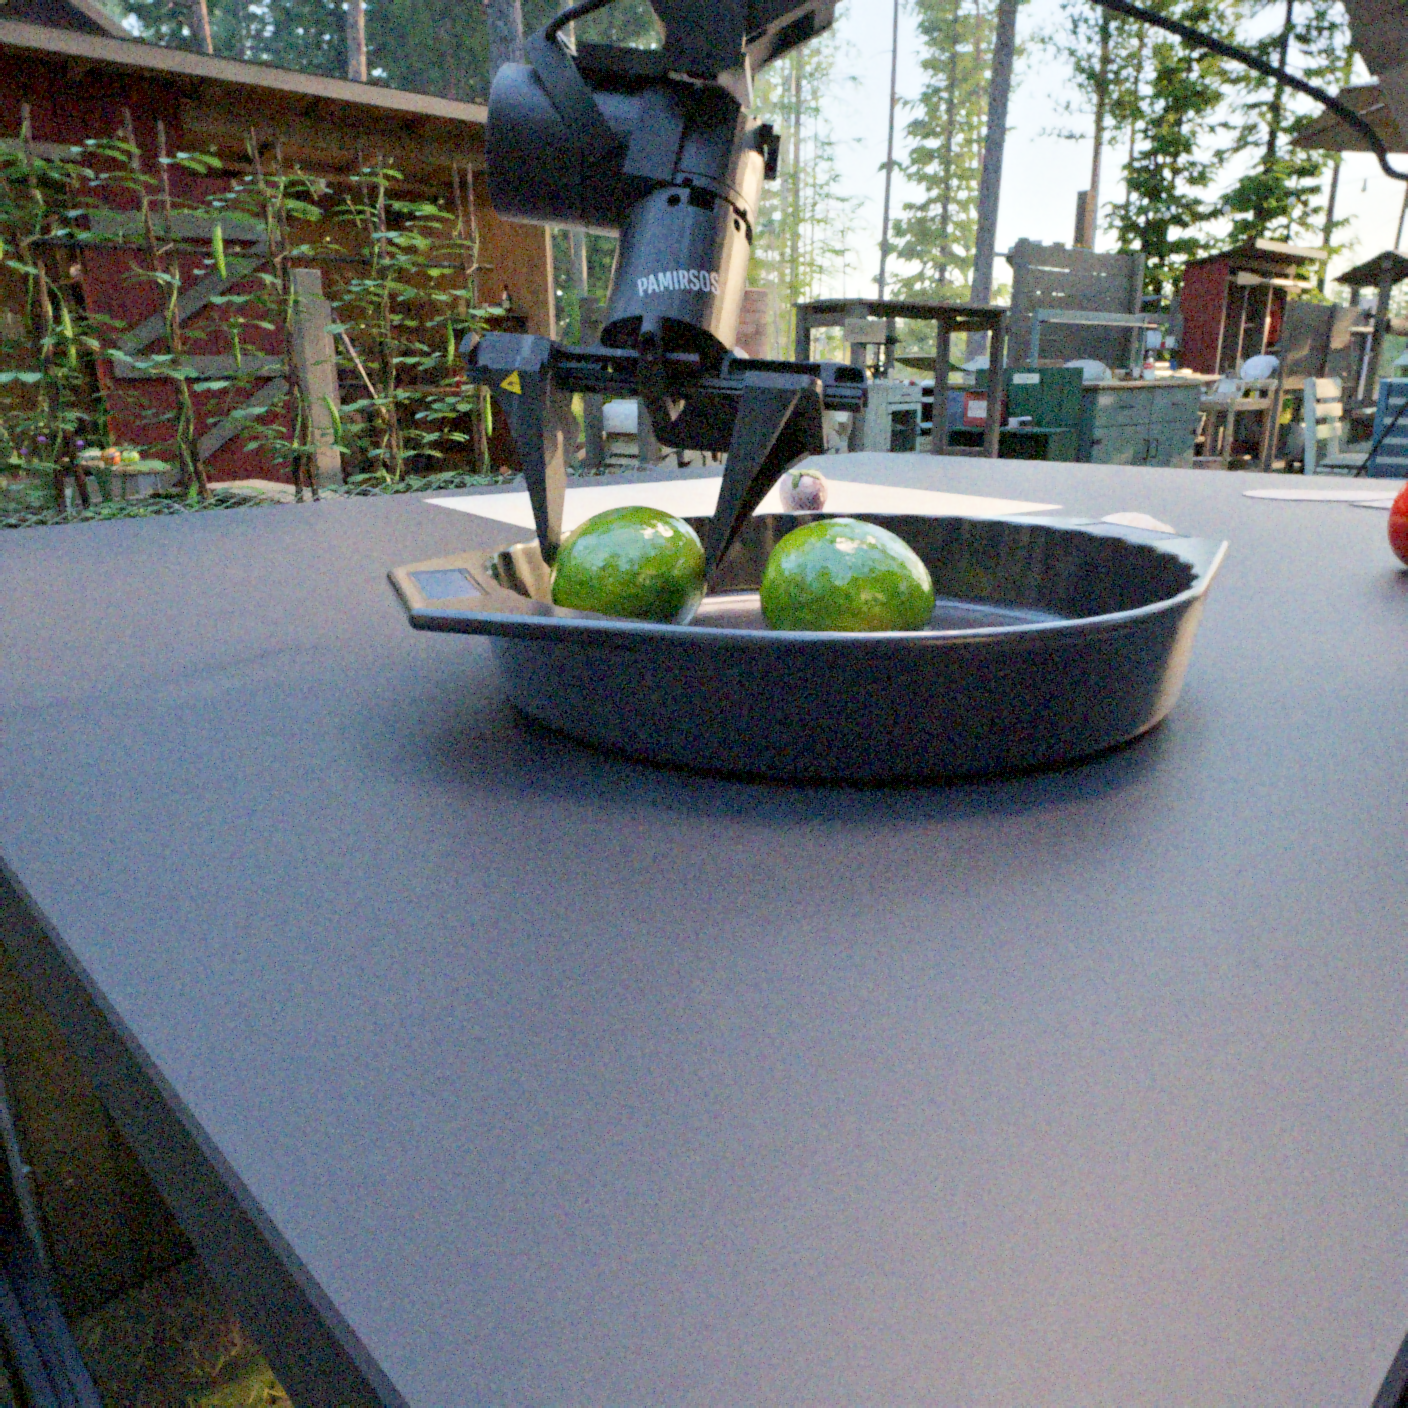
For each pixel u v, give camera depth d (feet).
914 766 0.982
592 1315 0.443
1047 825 0.915
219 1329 3.574
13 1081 3.334
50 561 2.322
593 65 1.431
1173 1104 0.566
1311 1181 0.511
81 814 0.962
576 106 1.416
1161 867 0.836
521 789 1.009
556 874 0.836
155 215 17.871
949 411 21.192
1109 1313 0.441
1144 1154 0.530
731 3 1.354
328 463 16.984
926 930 0.745
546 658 1.087
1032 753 1.006
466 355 1.488
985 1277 0.459
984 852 0.865
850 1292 0.453
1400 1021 0.636
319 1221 0.494
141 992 0.681
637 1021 0.644
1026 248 19.748
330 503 3.343
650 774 1.043
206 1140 0.550
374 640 1.589
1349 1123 0.550
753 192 1.483
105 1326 3.589
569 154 1.441
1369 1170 0.518
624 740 1.052
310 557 2.335
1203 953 0.712
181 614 1.781
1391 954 0.708
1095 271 21.845
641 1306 0.447
